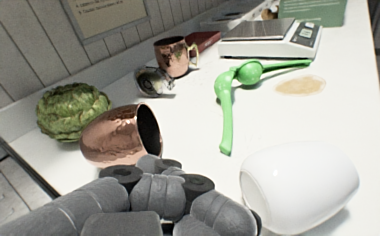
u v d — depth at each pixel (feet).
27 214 0.216
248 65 1.286
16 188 1.104
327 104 1.078
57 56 1.590
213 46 2.319
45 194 1.026
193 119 1.206
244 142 0.967
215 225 0.284
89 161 0.863
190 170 0.890
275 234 0.619
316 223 0.510
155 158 0.564
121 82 1.943
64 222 0.213
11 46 1.352
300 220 0.489
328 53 1.584
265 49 1.642
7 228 0.189
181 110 1.315
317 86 1.234
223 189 0.781
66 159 1.126
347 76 1.263
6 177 1.199
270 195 0.508
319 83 1.256
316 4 2.011
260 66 1.307
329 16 2.010
